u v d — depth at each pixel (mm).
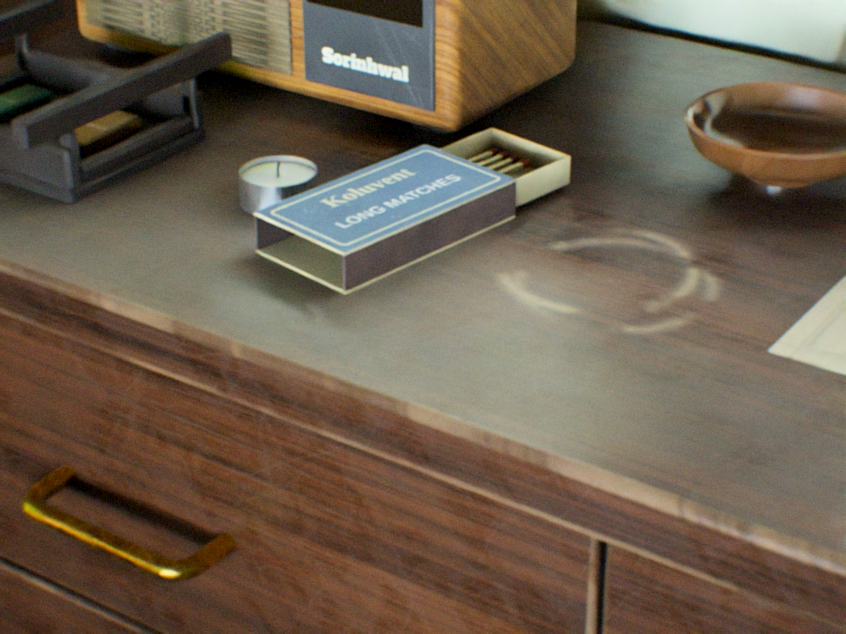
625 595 688
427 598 754
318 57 951
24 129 828
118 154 886
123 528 860
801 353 734
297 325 759
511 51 946
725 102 921
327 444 753
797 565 620
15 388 866
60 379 843
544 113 969
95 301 786
